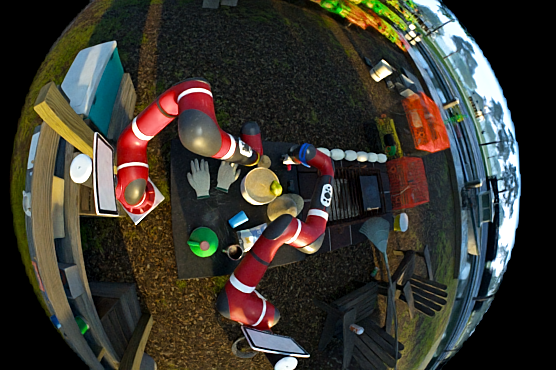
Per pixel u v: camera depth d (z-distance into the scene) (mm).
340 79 2484
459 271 3166
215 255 1014
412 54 4490
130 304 985
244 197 1120
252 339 521
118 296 872
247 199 1102
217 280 1439
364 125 2430
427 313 1365
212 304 1379
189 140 436
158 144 1467
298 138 1971
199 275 960
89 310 488
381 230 1403
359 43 3147
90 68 682
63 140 577
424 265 2580
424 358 2613
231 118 1746
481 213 3684
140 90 1466
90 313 485
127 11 1465
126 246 1228
